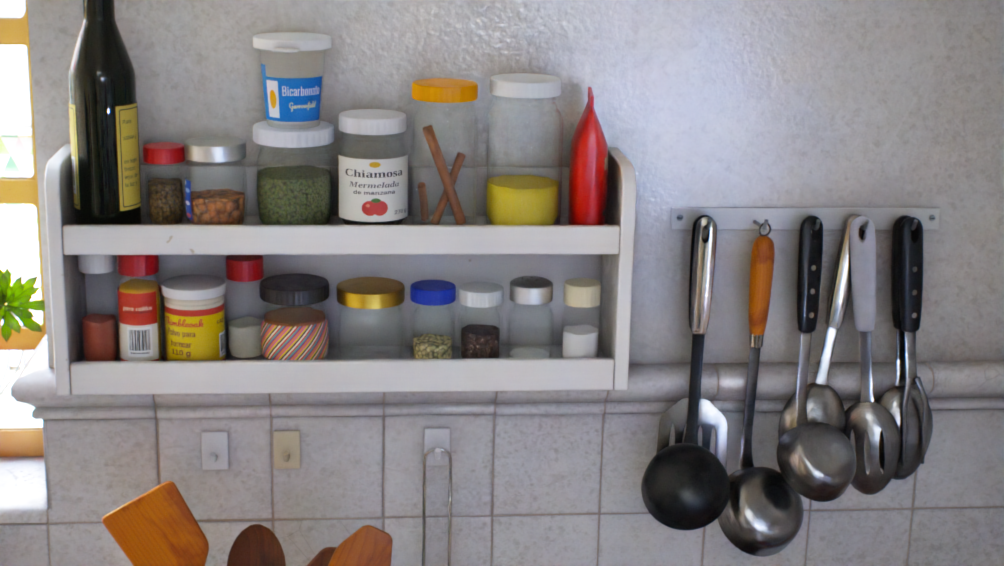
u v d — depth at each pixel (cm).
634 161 150.1
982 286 156.9
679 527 148.5
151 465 152.7
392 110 142.6
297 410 151.9
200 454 152.9
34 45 141.8
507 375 143.3
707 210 151.8
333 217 147.3
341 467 154.7
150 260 139.7
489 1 144.7
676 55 147.7
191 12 142.4
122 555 155.0
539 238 140.1
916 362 158.1
